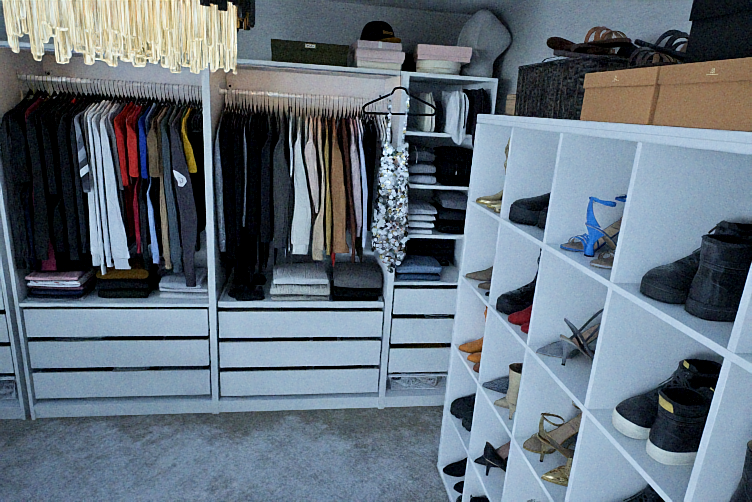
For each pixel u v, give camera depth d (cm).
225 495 234.9
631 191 113.8
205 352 283.9
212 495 234.4
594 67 137.3
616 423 120.9
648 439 113.3
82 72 284.0
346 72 254.0
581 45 145.2
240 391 294.0
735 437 92.1
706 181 115.6
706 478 93.9
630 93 117.7
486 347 201.3
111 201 252.4
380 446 275.7
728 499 96.4
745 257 96.4
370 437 282.7
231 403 294.1
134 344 276.5
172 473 246.4
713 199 117.2
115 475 242.8
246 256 295.7
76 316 267.5
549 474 152.4
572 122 138.3
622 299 121.4
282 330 286.9
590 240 140.8
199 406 293.2
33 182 244.8
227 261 279.2
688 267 110.2
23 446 258.2
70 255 258.1
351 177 270.7
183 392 288.9
